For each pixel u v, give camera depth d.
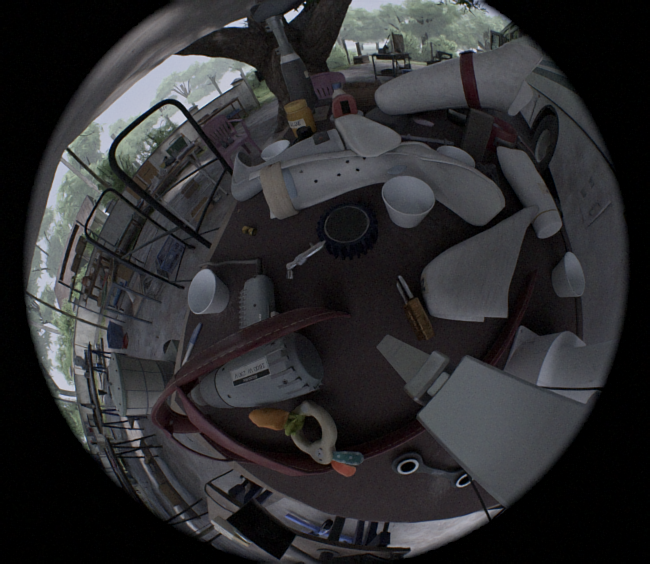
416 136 0.352
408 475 0.111
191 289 0.270
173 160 1.364
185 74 10.962
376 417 0.168
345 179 0.320
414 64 4.349
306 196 0.334
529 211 0.123
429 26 3.196
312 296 0.257
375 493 0.104
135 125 0.263
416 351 0.087
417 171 0.296
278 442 0.174
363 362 0.204
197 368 0.092
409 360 0.086
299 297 0.261
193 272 1.604
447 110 0.352
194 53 0.785
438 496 0.069
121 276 1.664
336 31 0.896
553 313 0.126
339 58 5.230
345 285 0.251
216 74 14.280
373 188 0.309
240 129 3.285
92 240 0.559
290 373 0.148
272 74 1.429
